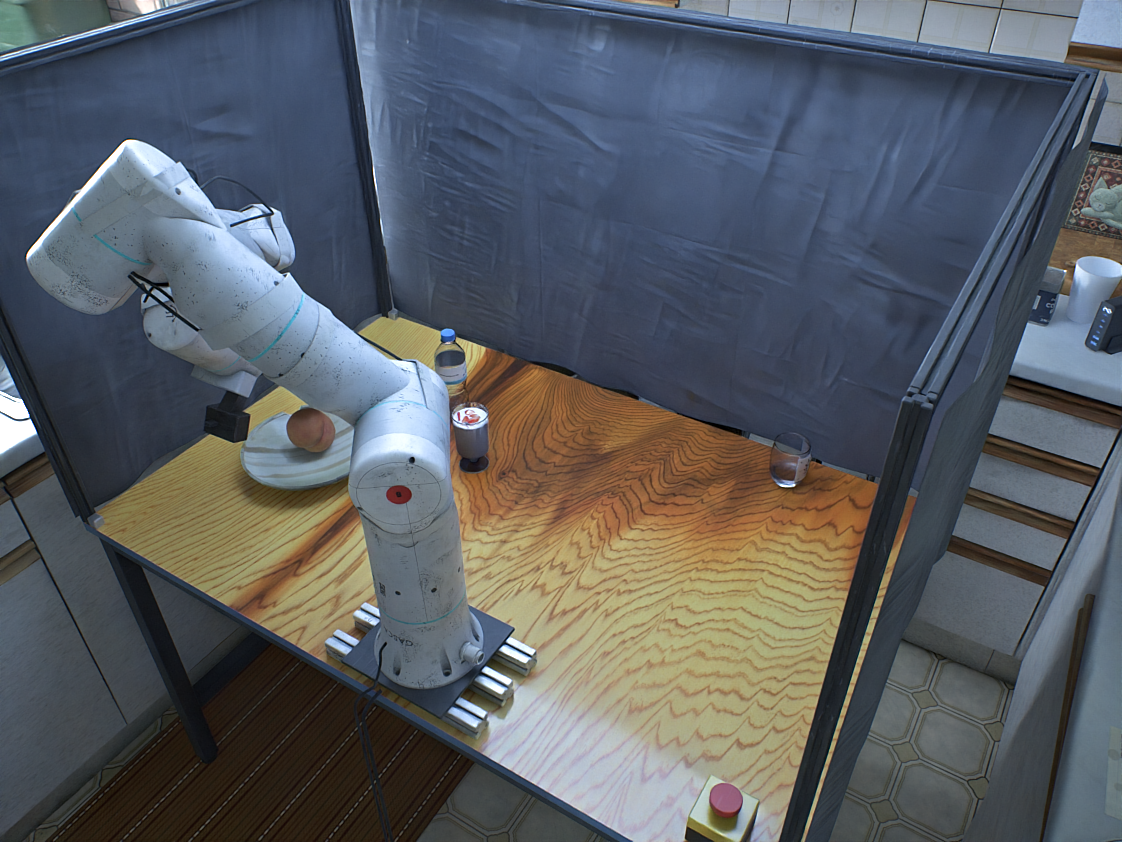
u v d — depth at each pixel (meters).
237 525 1.604
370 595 1.474
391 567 1.166
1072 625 1.548
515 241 1.840
